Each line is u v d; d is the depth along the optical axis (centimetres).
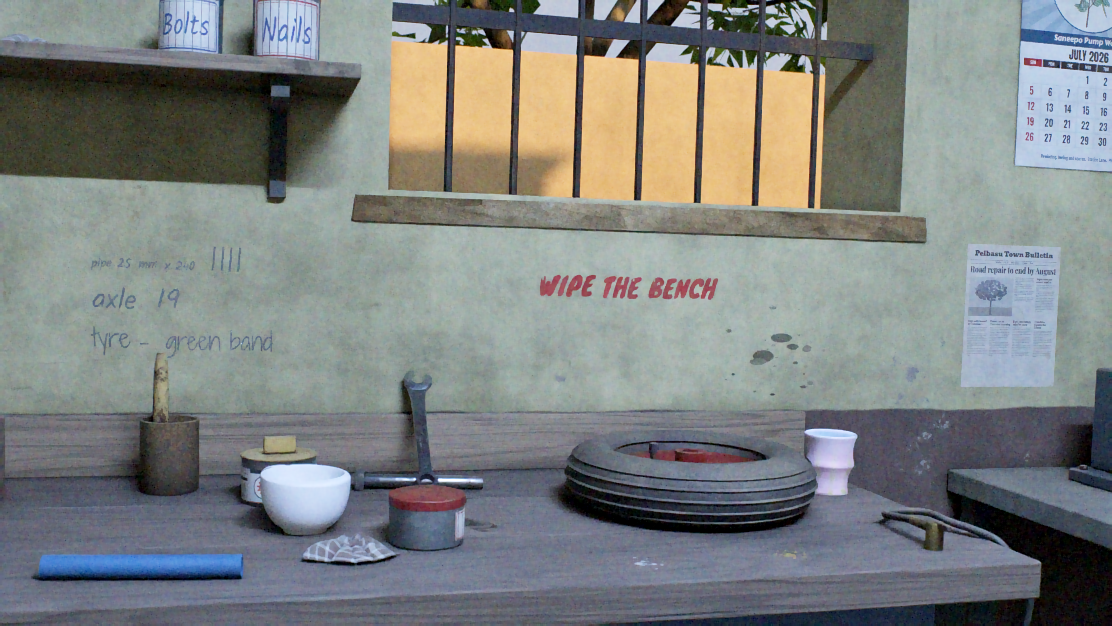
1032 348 203.6
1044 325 204.0
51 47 140.7
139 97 162.4
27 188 159.3
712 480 138.9
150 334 164.8
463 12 185.2
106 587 110.5
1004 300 201.5
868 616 129.0
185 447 152.4
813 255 191.4
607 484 143.3
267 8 153.4
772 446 157.8
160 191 163.9
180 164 164.4
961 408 200.7
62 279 161.2
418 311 174.7
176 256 165.0
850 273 193.4
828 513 153.5
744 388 189.6
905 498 198.8
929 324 198.0
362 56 170.2
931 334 198.2
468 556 126.5
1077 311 205.8
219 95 165.2
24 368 160.6
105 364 163.4
